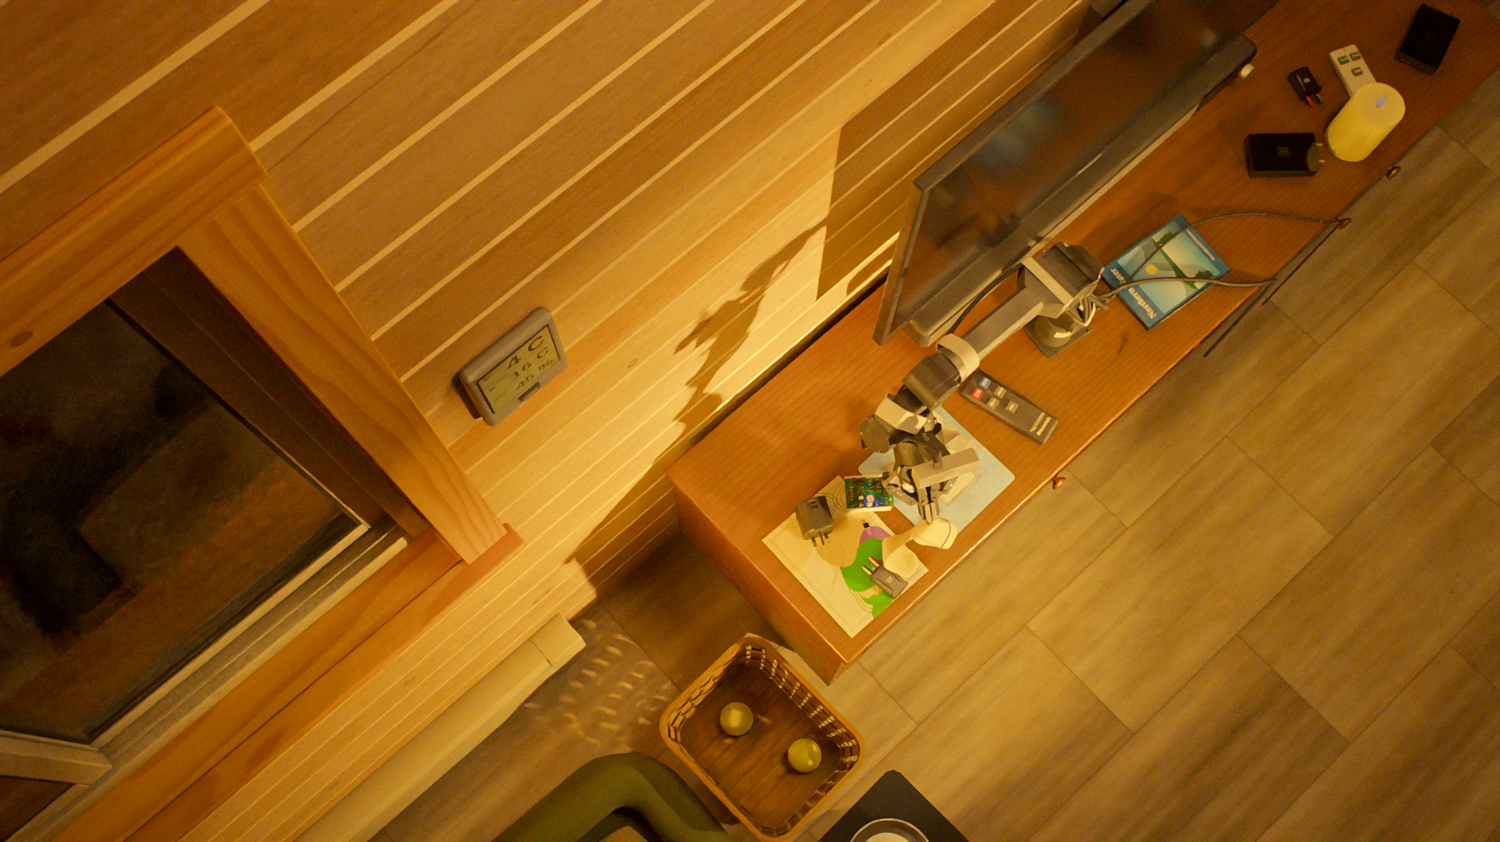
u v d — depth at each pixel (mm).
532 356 1569
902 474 2105
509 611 2473
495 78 1128
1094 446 3056
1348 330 3137
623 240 1565
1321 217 2544
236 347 1289
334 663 1990
